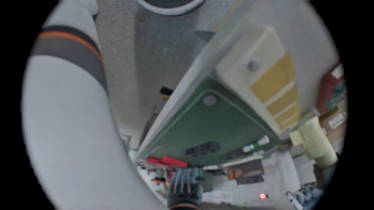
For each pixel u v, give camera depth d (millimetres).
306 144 63
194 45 750
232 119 85
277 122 64
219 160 270
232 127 97
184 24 608
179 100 73
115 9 439
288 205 145
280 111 52
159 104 1397
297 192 67
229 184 527
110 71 953
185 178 223
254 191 350
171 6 356
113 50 752
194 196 129
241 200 377
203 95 65
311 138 56
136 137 2643
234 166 355
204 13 523
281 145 98
